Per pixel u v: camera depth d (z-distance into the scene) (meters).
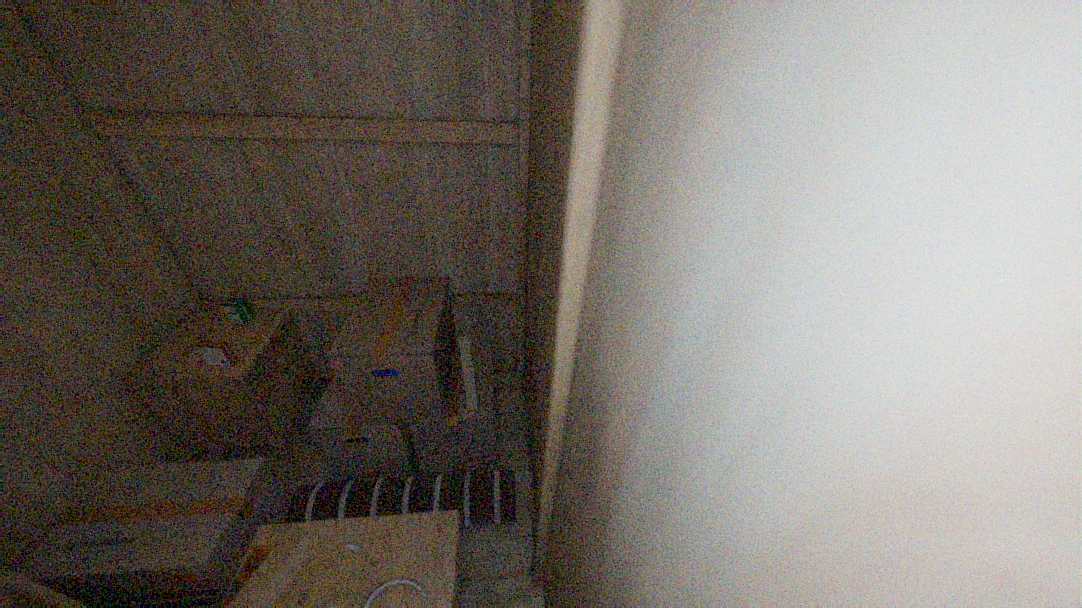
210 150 1.307
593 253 0.485
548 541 1.062
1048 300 0.084
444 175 1.437
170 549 1.024
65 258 1.142
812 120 0.145
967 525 0.100
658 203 0.286
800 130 0.151
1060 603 0.084
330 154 1.353
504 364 2.099
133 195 1.362
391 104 1.276
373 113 1.287
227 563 1.076
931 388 0.108
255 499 1.204
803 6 0.148
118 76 1.159
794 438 0.159
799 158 0.152
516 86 1.280
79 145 1.189
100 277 1.241
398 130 1.309
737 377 0.196
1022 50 0.087
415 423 1.389
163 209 1.412
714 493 0.220
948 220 0.102
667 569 0.288
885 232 0.119
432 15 1.143
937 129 0.104
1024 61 0.087
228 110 1.241
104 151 1.265
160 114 1.213
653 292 0.300
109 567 0.985
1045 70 0.084
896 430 0.117
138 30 1.099
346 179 1.411
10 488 1.000
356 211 1.489
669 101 0.263
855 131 0.128
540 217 1.067
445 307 1.447
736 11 0.188
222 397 1.347
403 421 1.372
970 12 0.096
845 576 0.137
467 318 1.873
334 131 1.292
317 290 1.691
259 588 0.900
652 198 0.296
